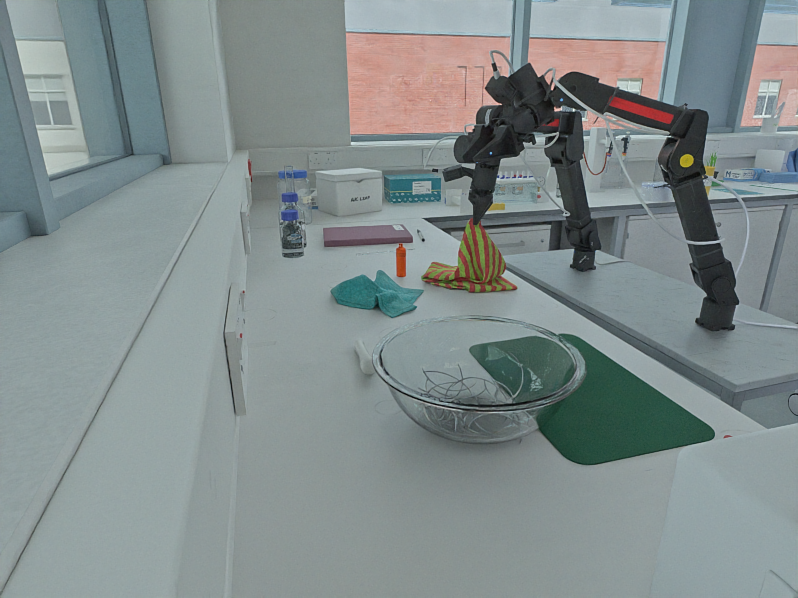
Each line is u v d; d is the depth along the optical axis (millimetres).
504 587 477
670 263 2667
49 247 638
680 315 1150
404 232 1815
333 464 648
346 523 554
